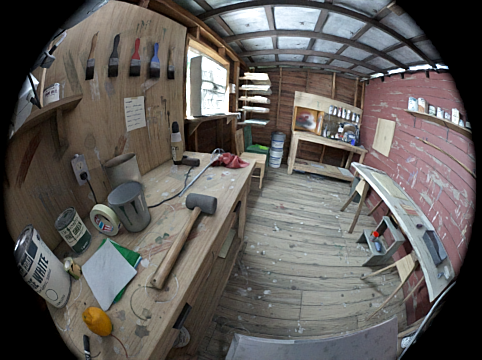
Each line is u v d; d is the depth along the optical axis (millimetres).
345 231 1438
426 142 474
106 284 167
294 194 2184
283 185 2421
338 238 1356
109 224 347
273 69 2328
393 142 1201
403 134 937
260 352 118
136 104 506
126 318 127
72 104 158
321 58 1495
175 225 400
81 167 281
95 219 271
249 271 1090
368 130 1933
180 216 437
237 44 1290
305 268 1082
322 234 1440
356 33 461
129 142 539
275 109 2829
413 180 782
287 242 1374
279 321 673
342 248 1221
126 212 301
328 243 1313
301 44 1165
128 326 113
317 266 1081
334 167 2757
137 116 539
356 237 1323
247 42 1274
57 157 180
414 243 334
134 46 315
